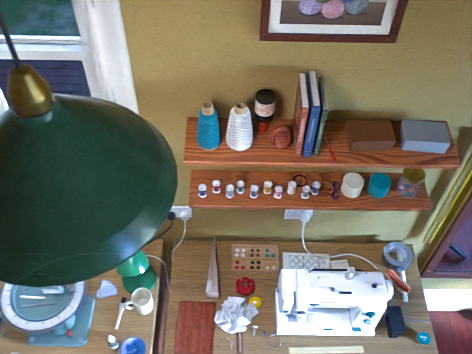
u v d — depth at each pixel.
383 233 2.405
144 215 0.724
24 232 0.670
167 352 2.104
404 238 2.437
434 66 1.638
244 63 1.635
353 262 2.368
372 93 1.729
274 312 2.215
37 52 1.740
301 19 1.493
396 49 1.588
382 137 1.703
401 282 2.271
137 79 1.689
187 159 1.701
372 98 1.747
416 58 1.614
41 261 0.675
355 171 2.051
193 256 2.375
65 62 4.307
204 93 1.735
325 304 1.980
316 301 1.960
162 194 0.755
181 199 2.207
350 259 2.377
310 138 1.643
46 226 0.669
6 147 0.664
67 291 1.956
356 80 1.686
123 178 0.712
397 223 2.338
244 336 2.149
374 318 2.044
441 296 2.872
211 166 2.034
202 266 2.344
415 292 2.282
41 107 0.645
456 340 2.911
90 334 2.135
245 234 2.420
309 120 1.588
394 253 2.400
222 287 2.283
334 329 2.094
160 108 1.791
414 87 1.707
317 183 1.955
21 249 0.672
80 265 0.686
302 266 2.351
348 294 1.958
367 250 2.407
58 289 1.857
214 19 1.510
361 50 1.592
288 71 1.659
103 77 1.666
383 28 1.515
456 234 2.346
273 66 1.643
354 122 1.743
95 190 0.686
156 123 1.848
